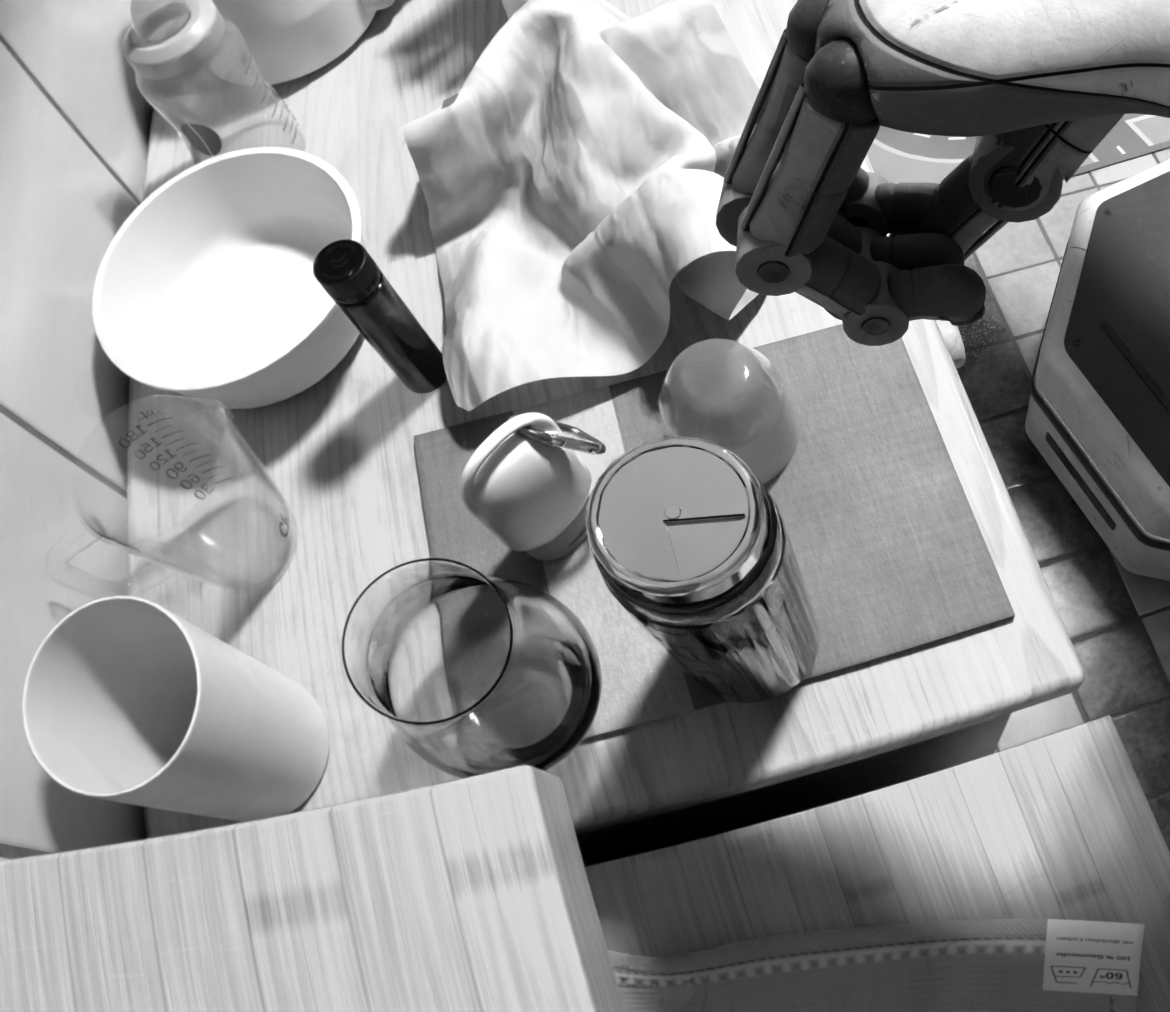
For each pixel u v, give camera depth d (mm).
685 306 573
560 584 481
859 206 290
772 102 252
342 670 455
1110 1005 376
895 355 554
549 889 162
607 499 331
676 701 453
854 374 547
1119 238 1305
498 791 171
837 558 493
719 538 326
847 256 260
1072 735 443
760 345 561
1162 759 1197
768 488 512
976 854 414
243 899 156
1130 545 1239
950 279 266
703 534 326
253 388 494
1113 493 1216
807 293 260
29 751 357
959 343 670
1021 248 1603
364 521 498
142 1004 142
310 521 496
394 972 152
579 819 425
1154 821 422
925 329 568
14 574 392
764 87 252
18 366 442
